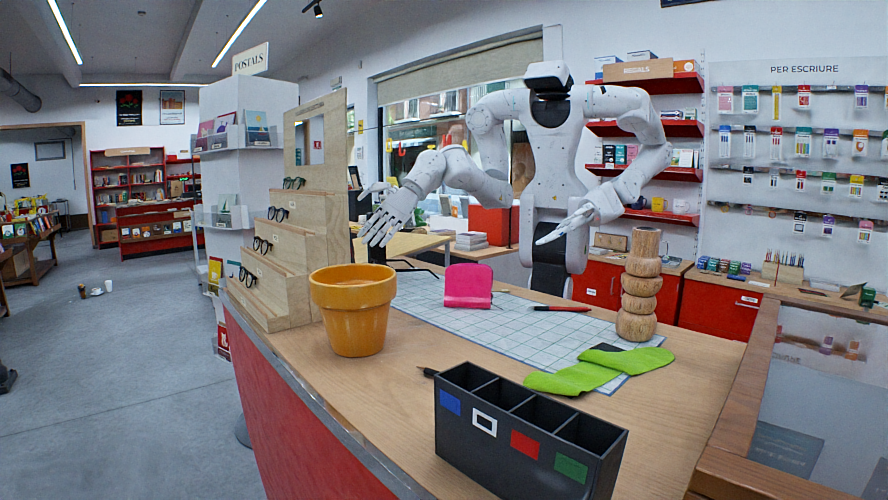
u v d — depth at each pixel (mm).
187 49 4797
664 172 2472
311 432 546
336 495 524
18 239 3406
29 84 4853
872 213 1525
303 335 690
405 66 4501
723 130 2055
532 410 333
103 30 4003
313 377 544
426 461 378
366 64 4987
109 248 6210
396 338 690
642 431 407
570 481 263
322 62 5943
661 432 400
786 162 1860
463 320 774
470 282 833
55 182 8348
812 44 1619
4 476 1046
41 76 4972
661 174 2491
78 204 8905
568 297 1203
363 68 5052
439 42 3917
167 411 1746
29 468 1130
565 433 290
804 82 1578
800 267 1781
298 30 5382
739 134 2047
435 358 616
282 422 675
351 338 594
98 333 2582
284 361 585
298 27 5255
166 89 6690
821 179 1679
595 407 465
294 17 4846
